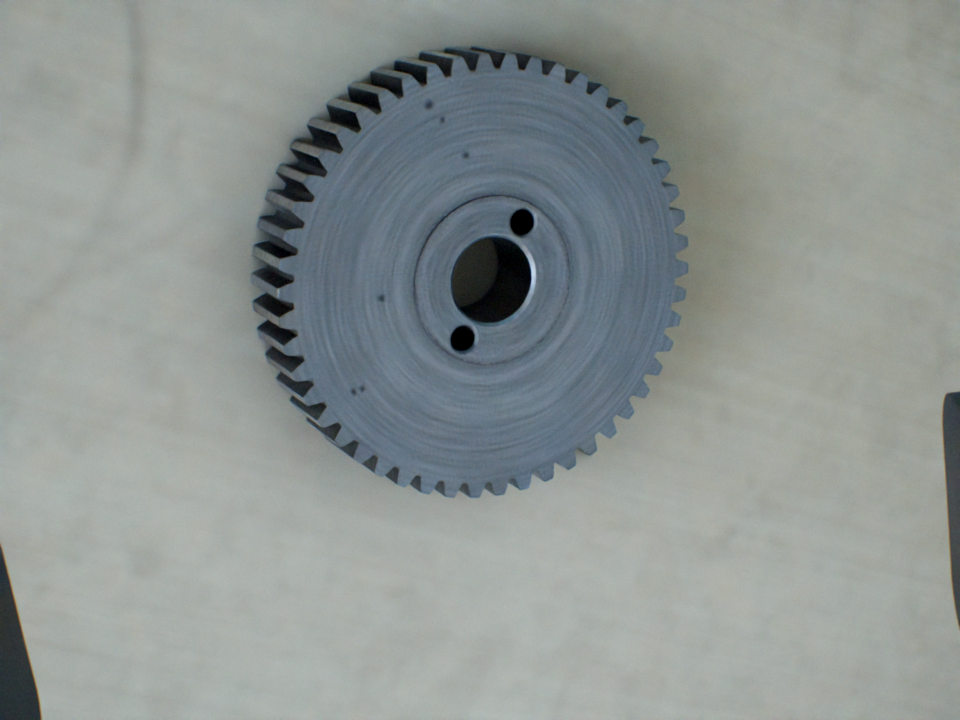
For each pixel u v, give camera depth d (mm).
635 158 235
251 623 239
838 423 268
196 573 234
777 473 266
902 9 259
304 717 244
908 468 275
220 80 223
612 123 233
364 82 230
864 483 272
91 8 215
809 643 274
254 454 234
